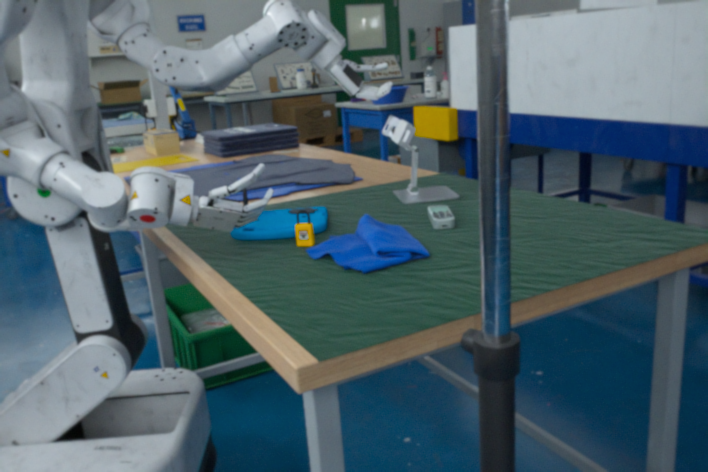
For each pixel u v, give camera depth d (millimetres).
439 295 1035
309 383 847
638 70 2717
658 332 1319
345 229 1460
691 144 2569
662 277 1252
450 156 4270
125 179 2302
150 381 1771
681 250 1159
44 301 3583
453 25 10191
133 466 1397
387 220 1510
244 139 2704
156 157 2844
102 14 1527
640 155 2789
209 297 1185
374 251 1206
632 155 2826
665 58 2597
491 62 472
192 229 1560
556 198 1599
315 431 932
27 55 1318
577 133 3076
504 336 532
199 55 1496
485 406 551
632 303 2983
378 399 2327
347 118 5125
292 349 885
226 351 2486
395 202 1681
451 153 4269
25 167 1215
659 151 2703
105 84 7481
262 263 1262
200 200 1251
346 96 9873
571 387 2309
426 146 4303
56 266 1442
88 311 1473
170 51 1498
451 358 2590
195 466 1583
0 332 3190
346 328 937
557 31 3064
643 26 2656
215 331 2432
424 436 2085
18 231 5251
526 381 2373
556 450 1684
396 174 2057
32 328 3212
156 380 1774
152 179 1227
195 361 2430
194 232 1531
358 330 928
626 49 2749
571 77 3043
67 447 1486
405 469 1928
